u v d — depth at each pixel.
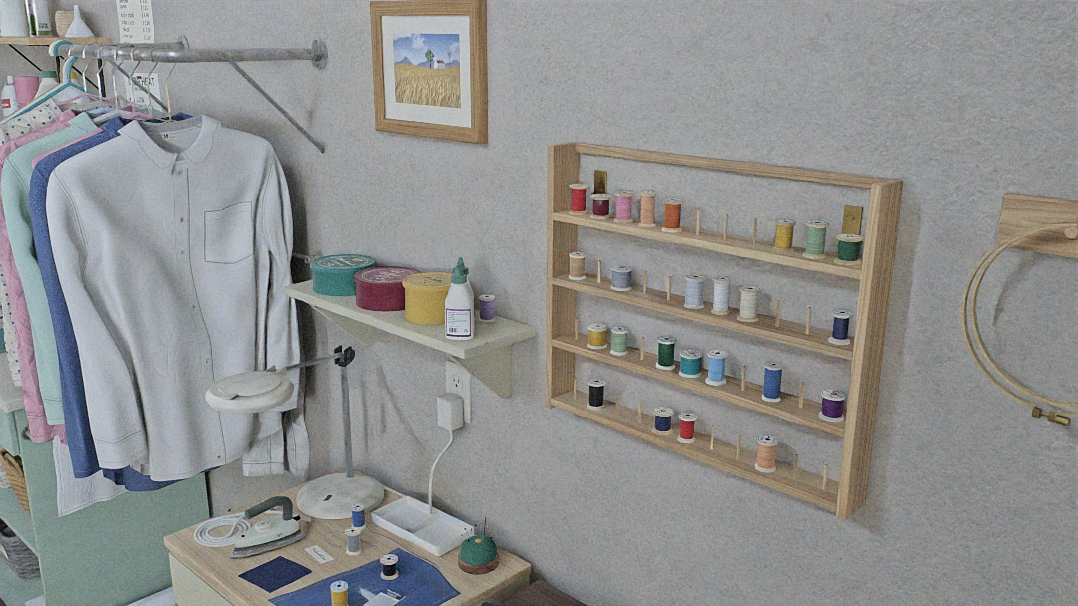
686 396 1.439
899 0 1.098
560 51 1.476
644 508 1.548
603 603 1.664
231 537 1.806
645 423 1.466
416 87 1.719
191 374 1.907
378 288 1.712
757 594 1.420
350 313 1.736
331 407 2.182
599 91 1.438
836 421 1.215
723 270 1.345
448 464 1.905
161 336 1.835
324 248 2.066
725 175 1.311
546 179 1.553
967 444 1.147
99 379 1.759
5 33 2.636
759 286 1.309
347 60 1.869
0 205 1.862
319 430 2.242
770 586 1.400
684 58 1.319
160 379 1.848
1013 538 1.131
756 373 1.341
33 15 2.706
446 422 1.812
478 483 1.848
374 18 1.747
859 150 1.168
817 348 1.195
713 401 1.405
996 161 1.059
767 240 1.285
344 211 1.983
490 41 1.580
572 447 1.639
